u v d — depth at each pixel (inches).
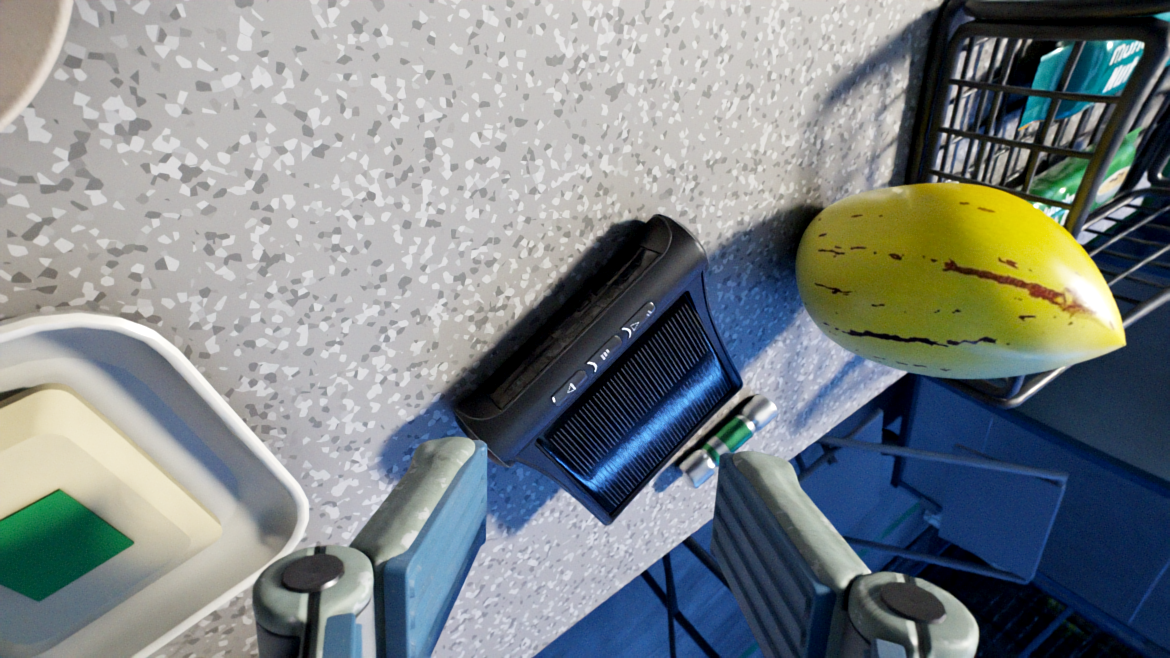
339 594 3.38
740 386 10.09
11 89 3.57
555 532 10.82
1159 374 79.77
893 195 9.47
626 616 88.27
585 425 8.59
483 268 7.73
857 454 62.74
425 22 6.18
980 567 64.91
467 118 6.81
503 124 7.06
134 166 5.44
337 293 6.87
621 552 12.23
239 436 6.32
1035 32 9.39
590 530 11.36
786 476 4.82
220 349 6.47
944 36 10.34
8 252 5.29
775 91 9.12
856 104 10.22
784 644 3.95
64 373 5.70
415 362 7.79
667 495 12.25
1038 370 8.90
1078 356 8.58
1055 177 13.62
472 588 10.26
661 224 8.36
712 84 8.44
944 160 12.01
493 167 7.22
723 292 10.48
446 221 7.19
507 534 10.16
